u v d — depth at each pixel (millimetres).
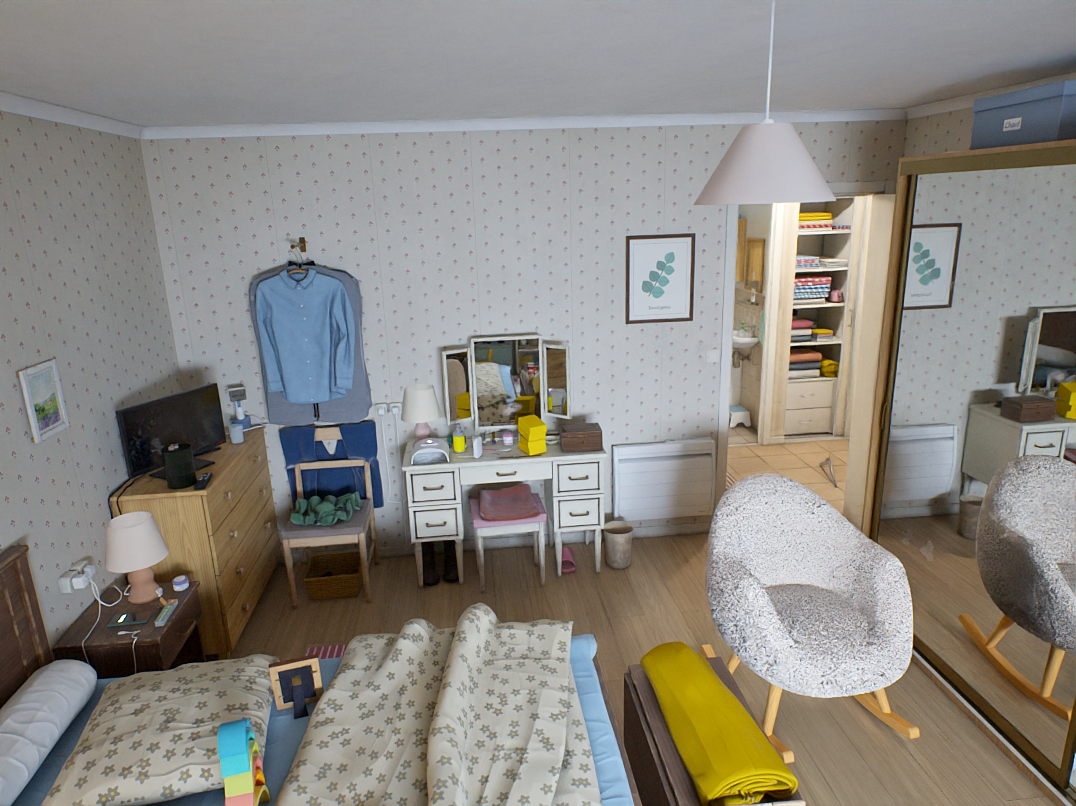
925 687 2974
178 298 3737
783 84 2835
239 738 1709
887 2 1651
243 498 3537
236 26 1663
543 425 3705
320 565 4003
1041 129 2408
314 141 3599
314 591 3770
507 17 1667
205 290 3740
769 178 1401
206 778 1900
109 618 2713
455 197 3739
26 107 2573
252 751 1753
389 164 3663
